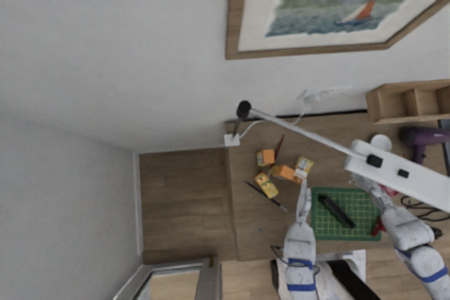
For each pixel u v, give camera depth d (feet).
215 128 3.732
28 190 2.394
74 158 3.240
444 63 1.855
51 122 2.603
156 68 1.568
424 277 2.082
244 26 1.160
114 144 4.414
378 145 3.075
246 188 3.018
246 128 3.105
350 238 2.949
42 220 2.550
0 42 1.136
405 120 2.376
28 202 2.381
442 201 1.544
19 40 1.138
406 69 1.926
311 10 1.077
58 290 2.692
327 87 2.210
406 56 1.682
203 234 5.679
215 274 4.561
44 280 2.495
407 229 2.148
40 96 1.853
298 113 3.179
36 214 2.473
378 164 1.529
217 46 1.363
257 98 2.394
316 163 3.061
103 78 1.642
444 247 5.689
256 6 1.023
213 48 1.381
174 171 5.842
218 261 5.530
